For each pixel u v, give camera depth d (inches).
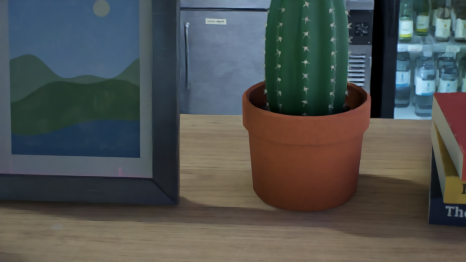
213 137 35.60
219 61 171.79
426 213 29.69
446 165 28.71
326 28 28.25
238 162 33.46
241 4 167.62
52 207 30.40
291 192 29.60
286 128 28.59
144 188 30.14
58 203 30.66
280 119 28.57
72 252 27.70
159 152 29.93
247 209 30.10
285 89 29.02
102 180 30.23
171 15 29.28
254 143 29.93
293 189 29.54
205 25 169.62
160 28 29.37
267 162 29.62
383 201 30.49
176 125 29.75
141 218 29.62
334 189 29.69
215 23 169.29
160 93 29.66
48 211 30.15
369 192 31.11
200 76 173.16
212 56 171.57
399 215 29.59
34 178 30.44
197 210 30.08
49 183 30.41
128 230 28.91
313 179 29.32
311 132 28.50
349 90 31.17
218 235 28.54
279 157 29.25
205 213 29.88
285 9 28.25
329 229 28.80
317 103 29.17
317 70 28.74
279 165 29.37
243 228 28.93
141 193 30.17
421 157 33.65
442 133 30.46
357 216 29.56
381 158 33.62
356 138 29.55
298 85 28.84
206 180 32.12
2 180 30.55
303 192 29.51
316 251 27.57
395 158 33.60
